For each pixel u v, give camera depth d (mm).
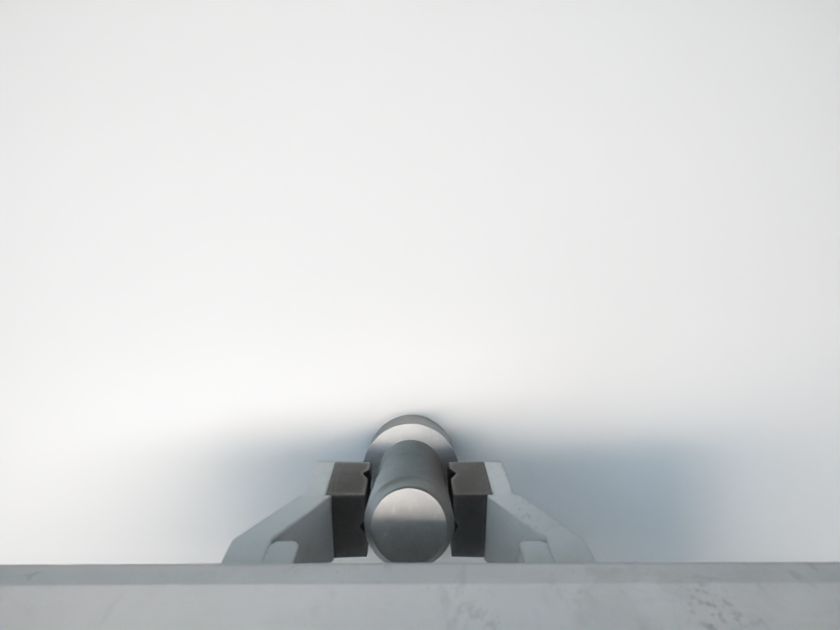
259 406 169
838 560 166
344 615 71
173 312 172
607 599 74
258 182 175
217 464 168
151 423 169
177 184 175
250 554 93
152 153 176
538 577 78
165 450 168
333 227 174
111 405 169
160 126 176
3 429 168
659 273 173
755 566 82
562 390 170
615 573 79
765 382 170
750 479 168
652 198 175
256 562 91
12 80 178
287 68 178
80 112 177
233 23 179
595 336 171
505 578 78
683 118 177
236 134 176
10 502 167
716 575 79
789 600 74
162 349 171
